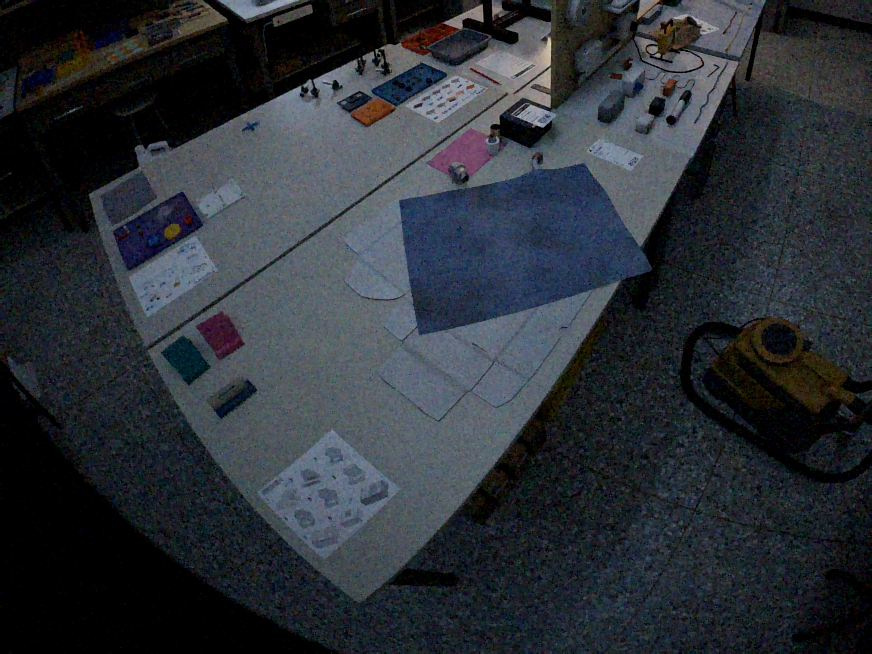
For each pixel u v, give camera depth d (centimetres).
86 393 49.6
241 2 215.3
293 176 103.0
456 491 42.1
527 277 84.7
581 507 79.7
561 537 69.9
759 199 207.6
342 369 58.5
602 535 70.9
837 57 358.0
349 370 58.7
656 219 102.8
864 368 116.9
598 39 168.4
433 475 44.0
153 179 87.4
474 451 49.3
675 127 142.0
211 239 76.9
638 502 81.3
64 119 113.4
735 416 107.5
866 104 288.8
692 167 231.1
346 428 48.1
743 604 43.6
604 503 81.1
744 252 176.5
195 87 226.9
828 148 244.4
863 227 184.5
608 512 78.3
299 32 297.9
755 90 306.8
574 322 75.6
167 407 69.5
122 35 162.6
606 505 80.5
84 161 153.3
